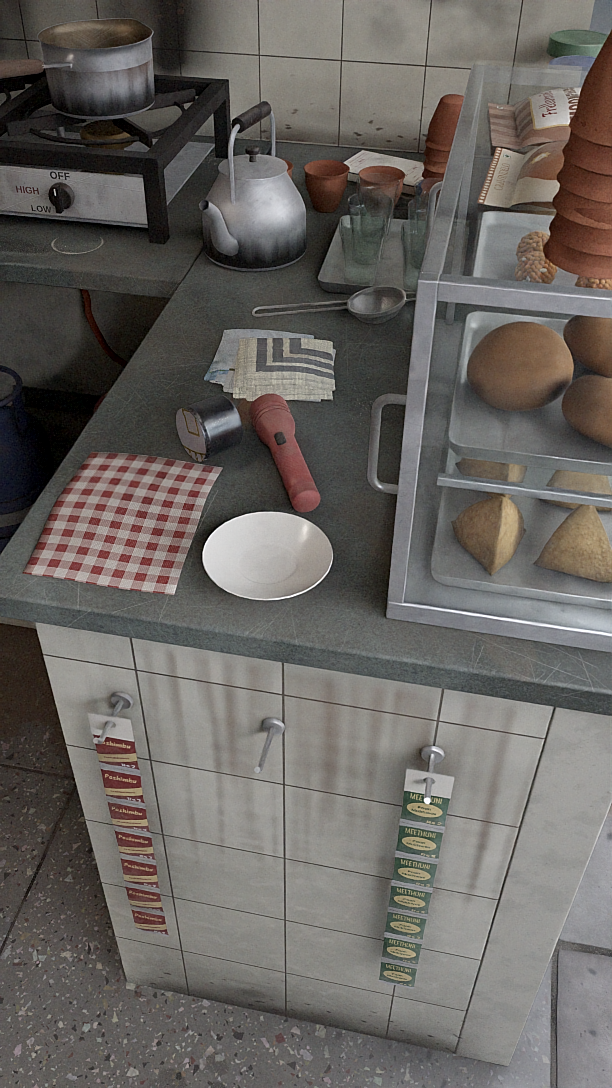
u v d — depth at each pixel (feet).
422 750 3.035
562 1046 4.540
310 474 3.226
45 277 4.610
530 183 2.352
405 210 5.110
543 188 2.323
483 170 5.560
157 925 3.978
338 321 4.180
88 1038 4.555
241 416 3.612
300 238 4.556
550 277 3.141
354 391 3.752
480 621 2.740
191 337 4.066
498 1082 4.419
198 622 2.800
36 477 6.462
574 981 4.772
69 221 4.975
